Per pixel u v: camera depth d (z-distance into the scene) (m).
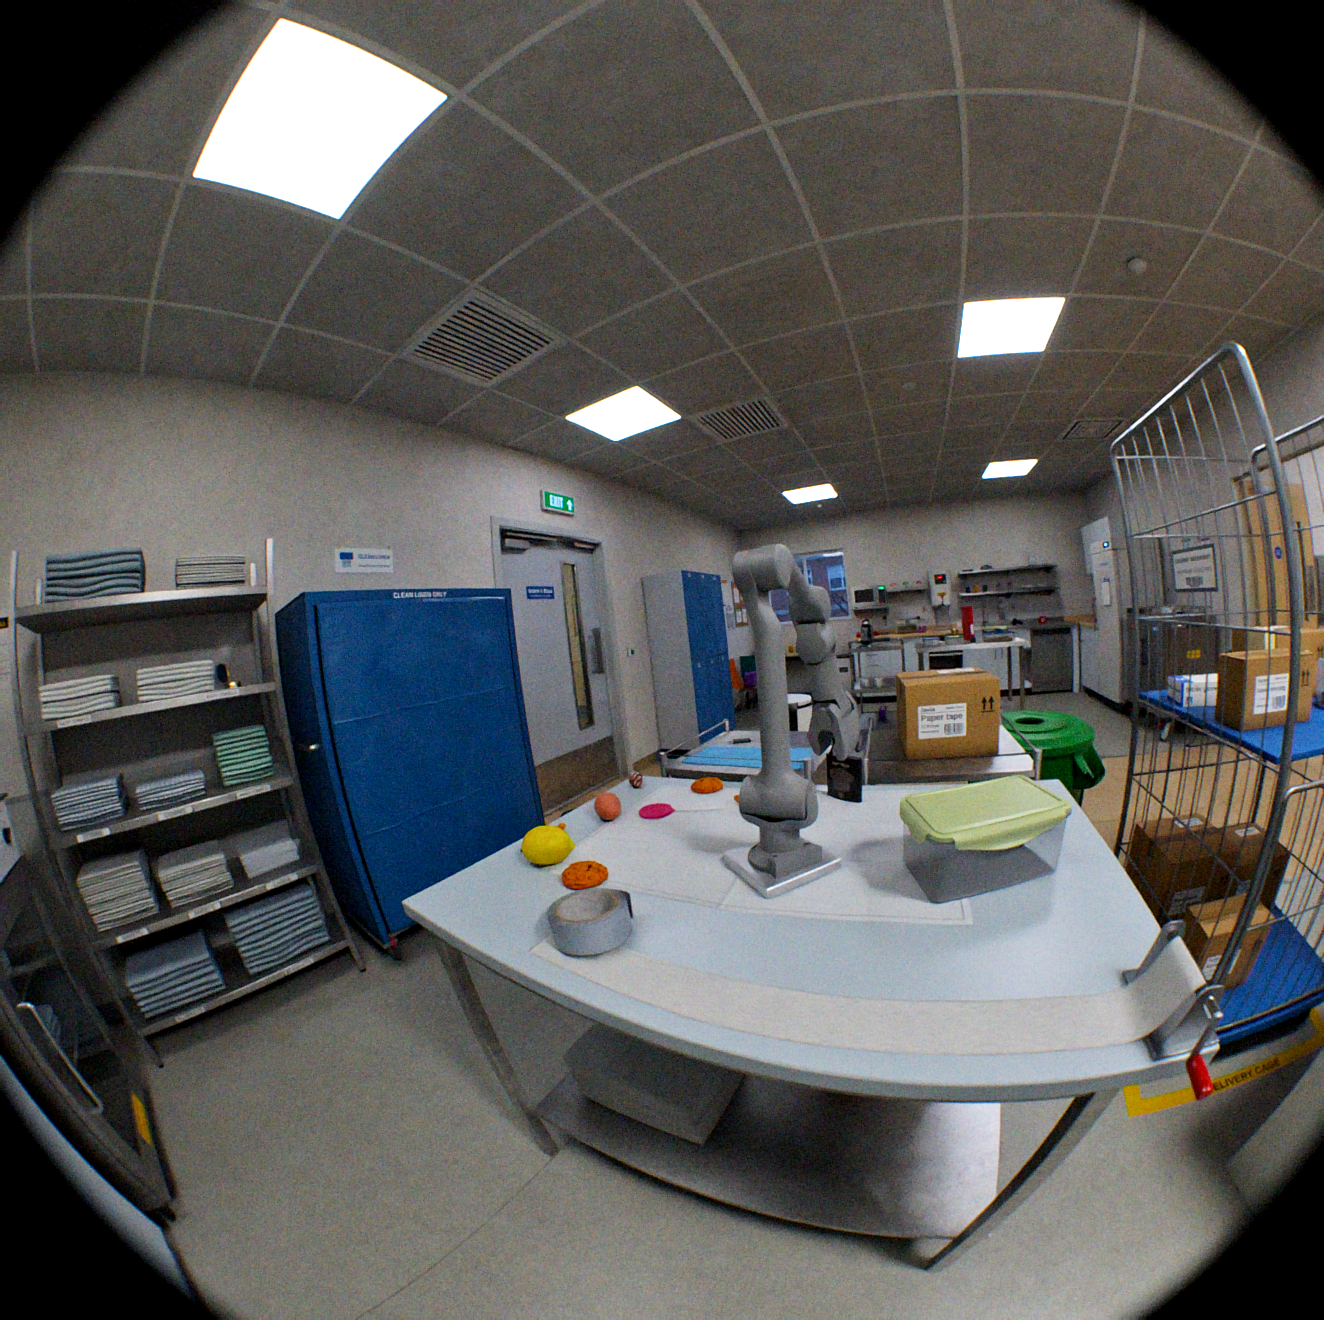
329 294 1.003
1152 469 2.637
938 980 0.364
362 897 1.356
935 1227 0.281
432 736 1.702
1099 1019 0.219
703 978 0.446
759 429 3.139
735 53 0.423
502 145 0.658
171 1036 0.567
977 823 0.485
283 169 0.403
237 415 1.252
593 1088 0.713
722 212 1.069
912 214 0.977
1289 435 0.375
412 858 1.527
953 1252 0.218
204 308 0.696
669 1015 0.391
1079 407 2.248
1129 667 2.908
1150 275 0.771
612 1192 0.580
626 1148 0.593
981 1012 0.299
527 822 2.120
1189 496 2.127
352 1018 1.066
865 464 3.998
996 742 0.985
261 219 0.524
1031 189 0.669
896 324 1.724
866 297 1.536
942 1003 0.330
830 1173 0.476
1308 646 0.417
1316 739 0.281
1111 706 3.536
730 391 2.498
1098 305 1.138
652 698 4.422
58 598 0.481
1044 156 0.501
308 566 1.694
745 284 1.490
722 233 1.178
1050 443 3.045
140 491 0.889
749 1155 0.557
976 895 0.489
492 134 0.608
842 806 0.878
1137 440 2.538
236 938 0.936
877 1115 0.591
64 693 0.517
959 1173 0.379
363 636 1.454
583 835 0.888
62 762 0.573
